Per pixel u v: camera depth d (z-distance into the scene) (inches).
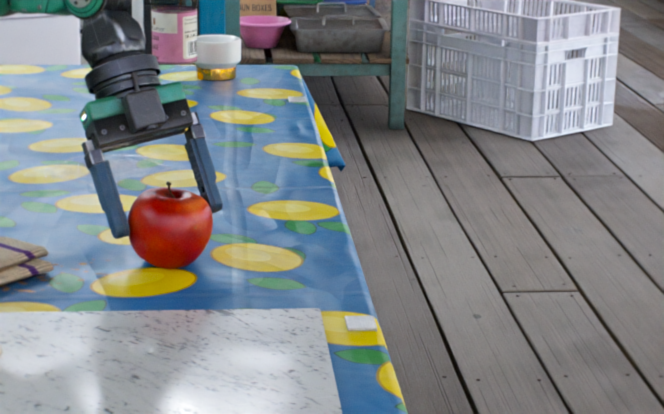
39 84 69.61
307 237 46.75
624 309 125.22
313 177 53.94
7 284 41.92
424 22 195.05
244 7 198.15
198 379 35.29
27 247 43.19
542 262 137.17
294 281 42.62
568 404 105.84
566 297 128.05
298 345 37.54
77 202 50.26
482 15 203.95
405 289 129.18
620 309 125.20
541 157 176.35
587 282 131.94
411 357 113.81
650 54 246.98
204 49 70.62
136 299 40.87
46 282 42.12
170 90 44.05
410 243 142.31
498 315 123.30
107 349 37.06
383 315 122.73
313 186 52.71
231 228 47.56
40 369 35.72
